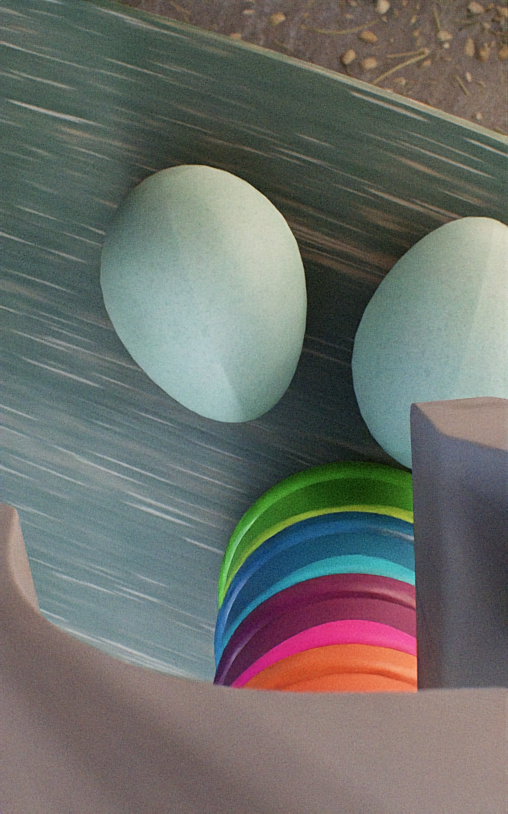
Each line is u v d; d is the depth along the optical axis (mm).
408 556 266
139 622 351
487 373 264
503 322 266
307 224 321
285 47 835
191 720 63
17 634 74
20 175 328
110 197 326
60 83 321
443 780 55
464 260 273
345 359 328
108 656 70
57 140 325
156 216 272
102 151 324
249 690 65
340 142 316
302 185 319
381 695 63
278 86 314
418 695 63
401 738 59
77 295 333
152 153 322
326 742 59
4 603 80
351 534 275
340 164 317
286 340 285
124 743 61
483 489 107
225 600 286
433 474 121
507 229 286
